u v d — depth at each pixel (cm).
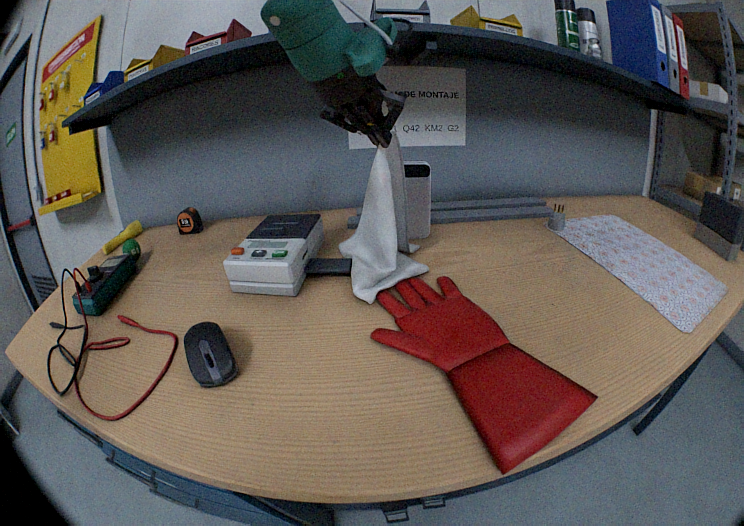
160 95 54.7
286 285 40.4
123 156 57.6
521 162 80.0
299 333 33.9
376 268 46.7
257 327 34.2
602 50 71.5
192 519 38.1
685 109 59.5
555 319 34.8
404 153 74.3
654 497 36.7
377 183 44.2
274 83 61.8
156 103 55.2
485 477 17.3
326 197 75.4
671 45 45.2
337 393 25.7
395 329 35.2
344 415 23.2
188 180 66.2
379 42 24.7
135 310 32.5
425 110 70.7
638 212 73.5
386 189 44.1
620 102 76.7
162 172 63.3
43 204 50.8
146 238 60.0
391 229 45.0
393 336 32.6
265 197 72.5
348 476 17.0
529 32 67.8
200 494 25.6
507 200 78.4
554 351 29.4
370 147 72.3
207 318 34.5
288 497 15.3
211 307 36.9
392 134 44.2
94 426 10.9
